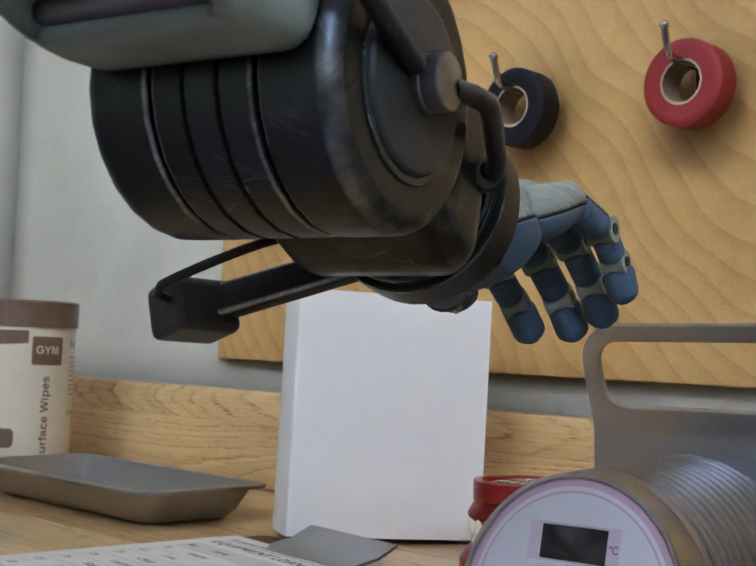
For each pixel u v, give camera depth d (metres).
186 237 0.336
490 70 1.072
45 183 1.640
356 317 0.907
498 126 0.332
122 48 0.280
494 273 0.408
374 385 0.908
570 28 1.013
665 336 0.565
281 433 0.920
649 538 0.454
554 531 0.479
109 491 0.944
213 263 0.374
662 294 0.933
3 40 1.685
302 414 0.894
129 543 0.868
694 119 0.877
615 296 0.499
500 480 0.794
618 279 0.496
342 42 0.278
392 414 0.910
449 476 0.919
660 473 0.504
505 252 0.391
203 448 1.283
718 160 0.907
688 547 0.454
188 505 0.967
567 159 1.006
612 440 0.599
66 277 1.585
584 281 0.512
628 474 0.490
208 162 0.299
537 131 0.984
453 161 0.329
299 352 0.896
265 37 0.267
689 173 0.923
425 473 0.914
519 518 0.491
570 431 0.950
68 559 0.767
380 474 0.906
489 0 1.079
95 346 1.524
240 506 1.085
